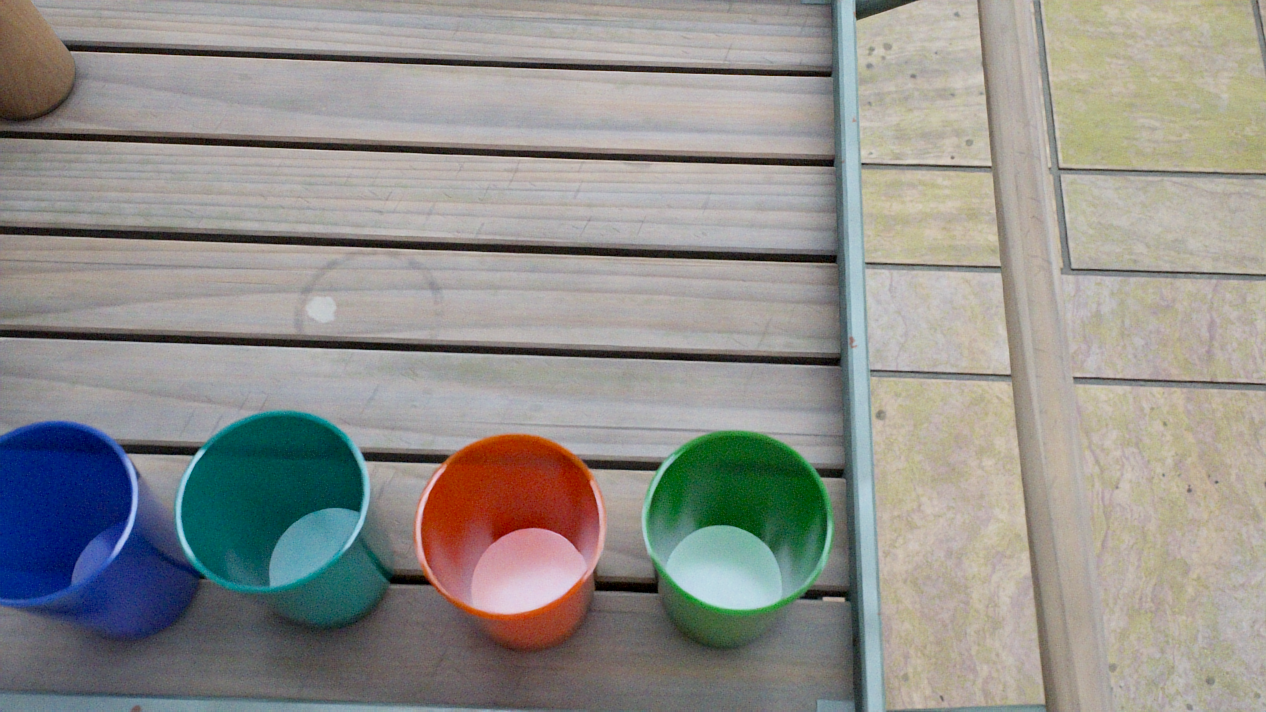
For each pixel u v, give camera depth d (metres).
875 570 0.562
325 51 0.717
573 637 0.574
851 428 0.593
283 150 0.687
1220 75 1.690
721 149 0.687
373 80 0.707
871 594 0.558
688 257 0.669
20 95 0.676
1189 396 1.492
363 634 0.575
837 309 0.646
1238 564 1.406
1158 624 1.377
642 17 0.727
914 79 1.689
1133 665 1.359
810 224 0.667
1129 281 1.558
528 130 0.693
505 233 0.665
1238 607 1.385
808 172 0.681
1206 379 1.501
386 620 0.578
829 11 0.728
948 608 1.384
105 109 0.698
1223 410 1.484
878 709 0.537
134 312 0.645
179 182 0.678
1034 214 0.618
